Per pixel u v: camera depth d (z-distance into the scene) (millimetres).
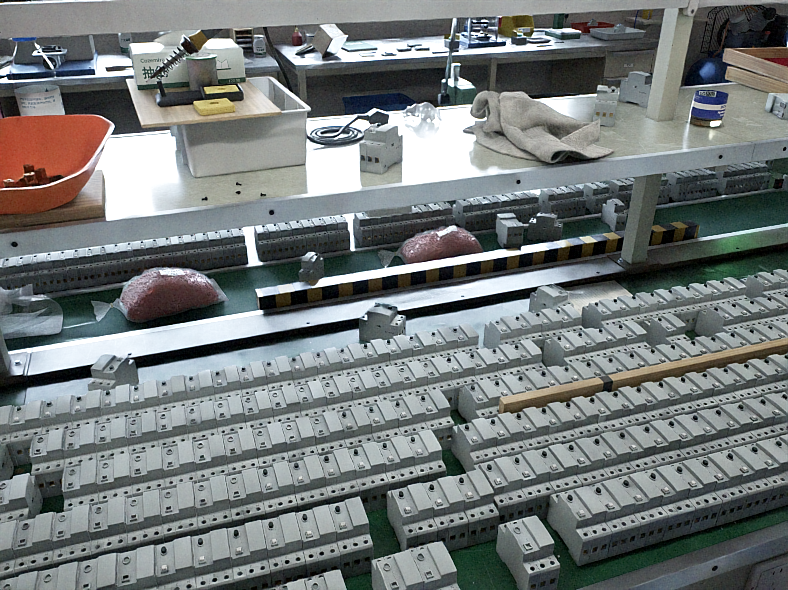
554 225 1686
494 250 1672
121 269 1509
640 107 1520
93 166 958
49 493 961
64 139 1046
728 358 1140
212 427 1017
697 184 1951
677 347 1189
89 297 1462
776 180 2024
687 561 869
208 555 802
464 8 1161
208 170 1107
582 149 1231
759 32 4979
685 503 894
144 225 970
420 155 1215
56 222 949
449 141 1290
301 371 1124
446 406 1037
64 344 1285
